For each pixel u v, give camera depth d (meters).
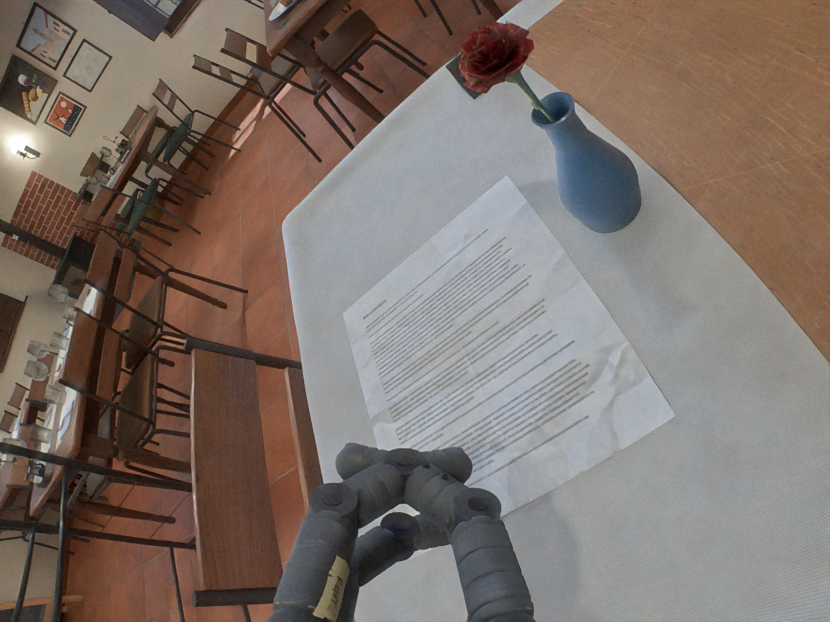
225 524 0.470
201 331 2.666
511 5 1.907
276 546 0.490
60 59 3.244
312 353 0.573
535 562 0.317
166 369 2.852
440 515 0.154
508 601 0.114
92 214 2.911
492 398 0.397
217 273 2.821
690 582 0.242
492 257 0.455
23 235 3.994
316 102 1.746
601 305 0.362
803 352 0.246
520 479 0.352
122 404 1.864
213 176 3.732
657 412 0.303
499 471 0.366
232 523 0.476
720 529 0.244
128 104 3.828
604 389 0.336
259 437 0.580
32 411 2.793
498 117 0.527
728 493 0.250
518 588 0.119
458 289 0.468
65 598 2.647
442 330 0.462
